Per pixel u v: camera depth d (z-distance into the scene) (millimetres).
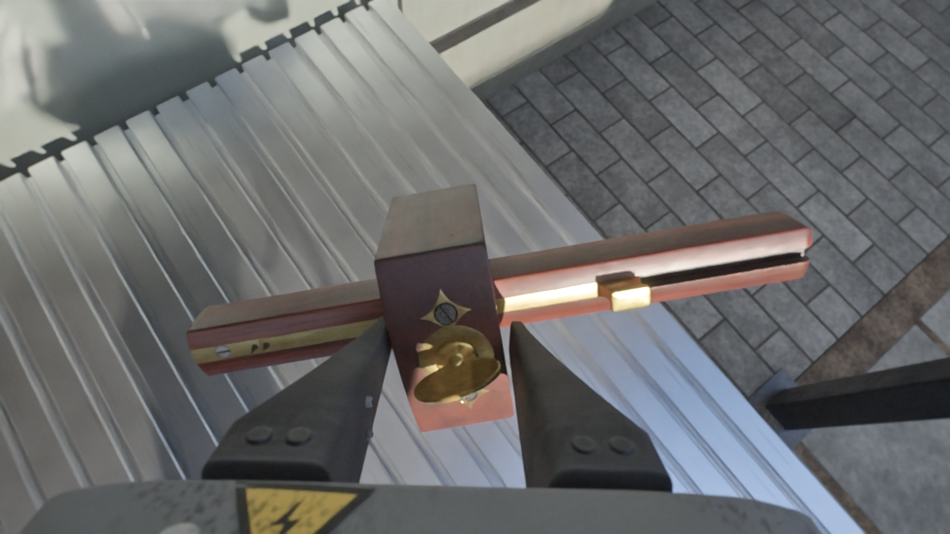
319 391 109
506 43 1018
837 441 1198
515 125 1454
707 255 167
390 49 634
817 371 1258
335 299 174
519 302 171
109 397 471
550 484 89
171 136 584
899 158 1503
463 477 467
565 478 89
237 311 178
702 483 479
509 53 1061
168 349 501
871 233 1406
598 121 1478
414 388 143
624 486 90
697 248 167
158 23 560
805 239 167
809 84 1580
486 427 484
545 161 1419
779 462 491
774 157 1474
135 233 528
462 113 612
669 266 168
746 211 1404
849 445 1196
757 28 1652
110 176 559
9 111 542
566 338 532
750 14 1667
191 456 458
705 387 511
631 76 1544
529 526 72
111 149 560
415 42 640
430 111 605
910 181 1476
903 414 885
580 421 101
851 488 1163
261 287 517
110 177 556
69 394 470
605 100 1506
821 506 479
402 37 642
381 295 143
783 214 176
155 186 549
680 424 509
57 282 505
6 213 539
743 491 485
